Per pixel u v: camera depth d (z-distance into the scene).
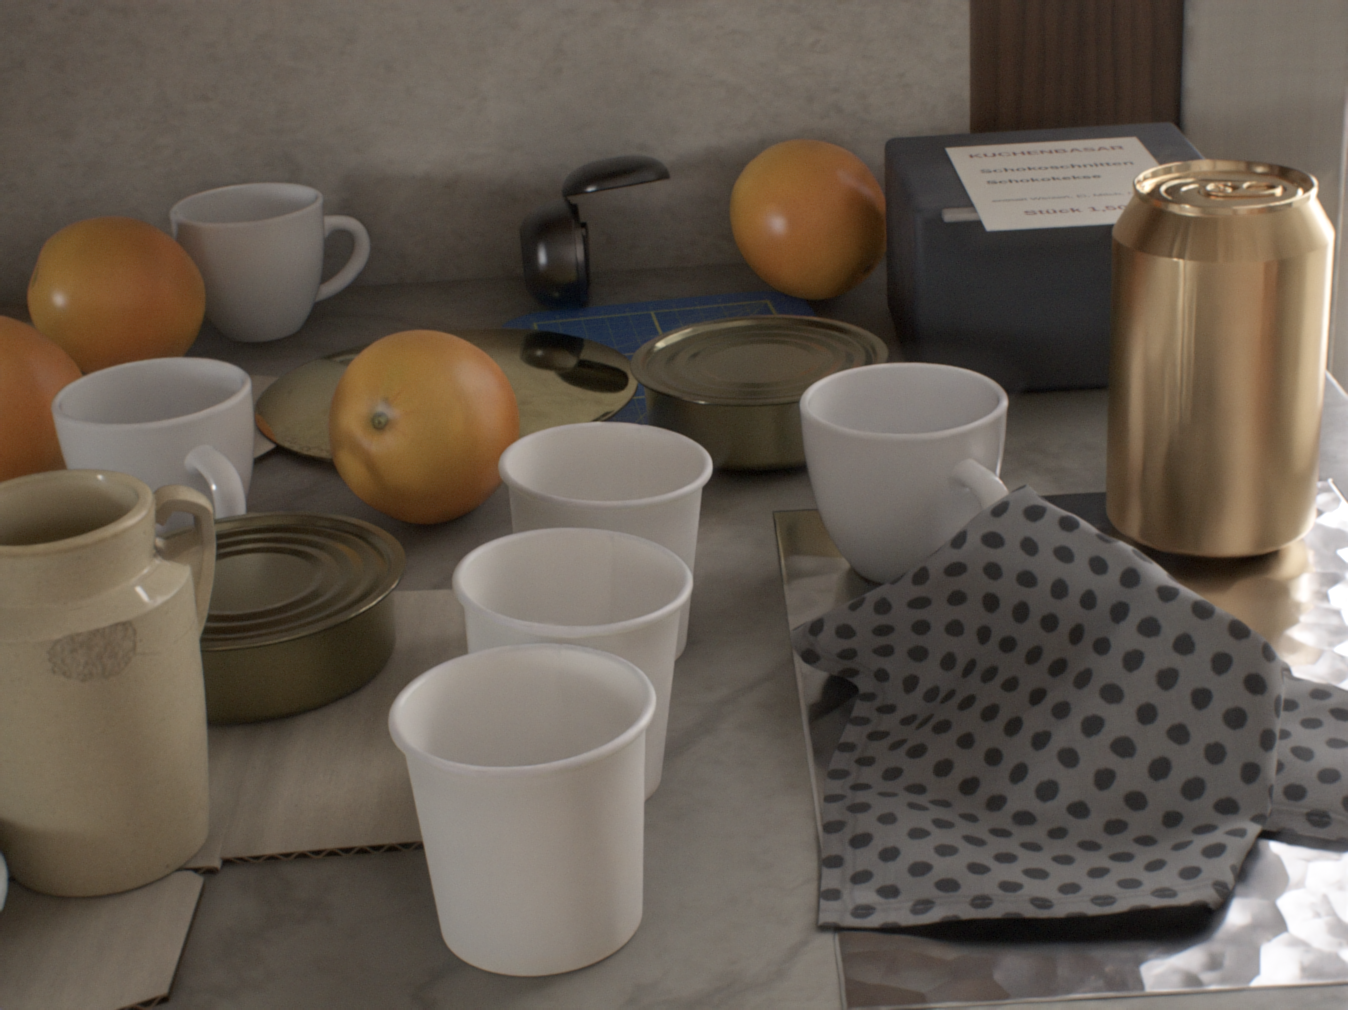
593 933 0.517
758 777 0.595
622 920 0.523
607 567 0.603
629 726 0.534
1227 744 0.559
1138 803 0.561
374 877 0.560
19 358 0.761
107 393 0.746
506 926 0.511
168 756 0.546
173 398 0.755
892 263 0.905
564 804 0.497
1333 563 0.694
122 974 0.522
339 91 0.982
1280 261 0.654
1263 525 0.687
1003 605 0.604
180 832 0.558
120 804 0.541
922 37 0.977
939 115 0.991
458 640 0.672
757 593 0.698
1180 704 0.563
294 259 0.927
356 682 0.640
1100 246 0.819
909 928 0.527
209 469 0.695
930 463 0.663
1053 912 0.521
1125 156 0.861
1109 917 0.526
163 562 0.544
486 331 0.919
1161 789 0.561
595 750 0.494
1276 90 0.978
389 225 1.006
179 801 0.554
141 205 1.000
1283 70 0.974
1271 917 0.523
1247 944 0.513
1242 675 0.560
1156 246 0.663
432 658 0.662
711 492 0.773
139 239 0.873
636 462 0.675
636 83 0.983
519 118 0.988
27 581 0.519
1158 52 0.981
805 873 0.551
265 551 0.674
